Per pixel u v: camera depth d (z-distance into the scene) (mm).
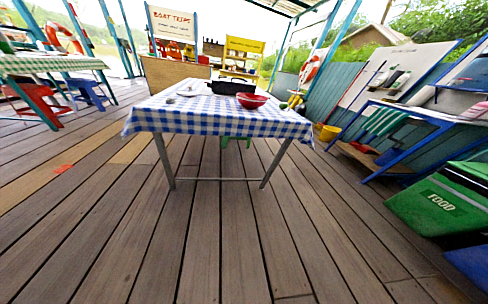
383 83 1670
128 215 816
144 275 609
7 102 1830
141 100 2658
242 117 589
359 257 792
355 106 1987
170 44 4227
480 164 864
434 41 11356
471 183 762
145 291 569
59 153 1172
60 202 832
